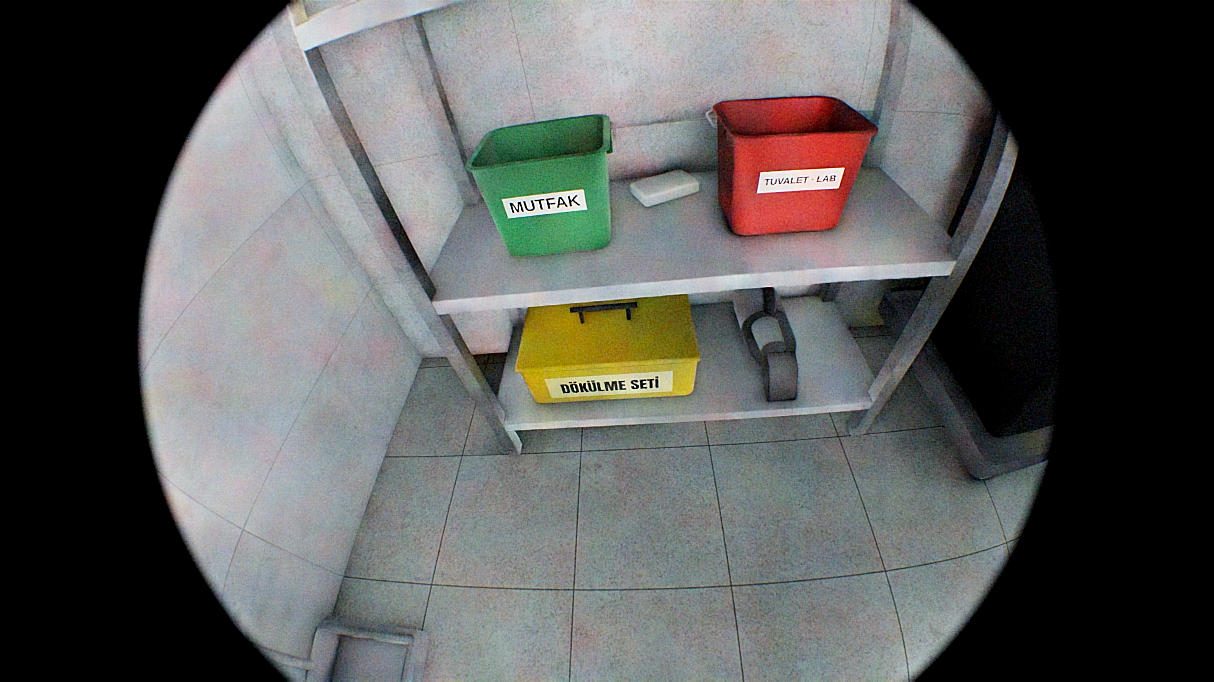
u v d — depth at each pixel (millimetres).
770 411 807
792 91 664
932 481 780
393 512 897
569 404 876
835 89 655
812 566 715
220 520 541
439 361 1215
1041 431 656
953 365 780
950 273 535
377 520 887
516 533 836
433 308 609
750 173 528
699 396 848
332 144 419
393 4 321
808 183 535
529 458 954
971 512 718
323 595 734
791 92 665
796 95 668
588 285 578
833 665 596
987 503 721
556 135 635
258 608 570
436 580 783
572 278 594
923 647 575
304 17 333
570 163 522
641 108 699
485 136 614
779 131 616
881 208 625
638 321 835
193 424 520
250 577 573
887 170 759
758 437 915
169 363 486
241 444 607
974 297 691
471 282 620
